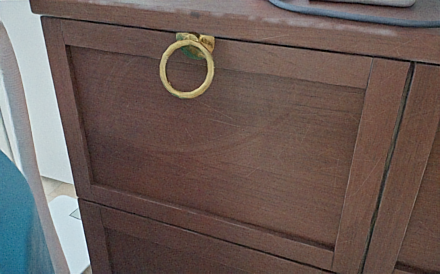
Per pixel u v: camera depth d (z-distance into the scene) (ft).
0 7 3.715
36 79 3.963
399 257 1.470
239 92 1.402
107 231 2.041
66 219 4.061
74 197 4.486
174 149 1.632
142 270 2.083
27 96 4.121
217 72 1.398
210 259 1.813
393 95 1.189
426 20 1.190
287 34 1.203
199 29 1.301
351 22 1.163
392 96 1.192
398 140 1.245
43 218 2.195
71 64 1.616
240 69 1.332
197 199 1.711
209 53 1.284
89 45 1.518
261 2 1.373
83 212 2.000
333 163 1.394
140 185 1.801
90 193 1.913
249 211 1.634
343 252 1.519
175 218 1.777
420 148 1.231
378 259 1.475
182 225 1.780
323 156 1.396
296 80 1.306
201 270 1.911
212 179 1.630
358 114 1.282
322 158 1.401
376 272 1.505
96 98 1.661
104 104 1.660
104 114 1.685
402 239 1.401
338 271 1.570
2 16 3.755
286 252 1.626
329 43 1.171
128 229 1.932
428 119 1.183
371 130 1.263
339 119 1.313
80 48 1.573
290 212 1.559
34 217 1.700
